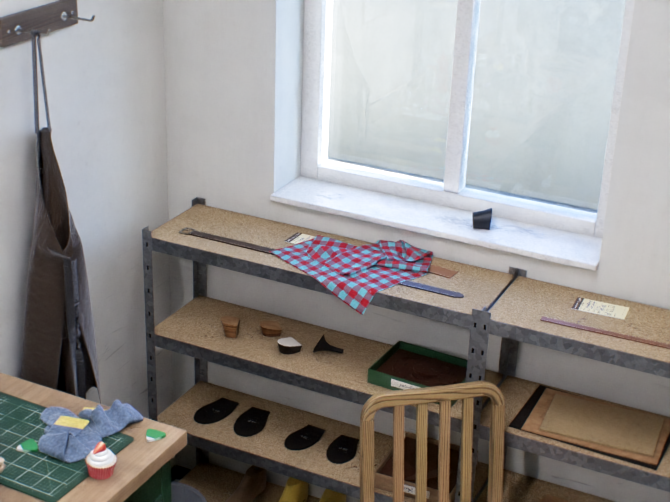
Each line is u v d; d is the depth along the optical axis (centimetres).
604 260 322.0
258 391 392.8
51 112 317.8
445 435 312.0
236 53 349.6
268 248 344.2
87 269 348.1
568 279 328.7
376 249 342.9
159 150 369.5
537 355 341.6
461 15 333.4
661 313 315.5
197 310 377.7
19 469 271.7
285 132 360.1
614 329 306.2
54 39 312.6
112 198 352.0
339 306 366.0
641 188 310.1
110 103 341.1
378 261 335.1
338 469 356.5
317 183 369.5
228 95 356.1
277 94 350.2
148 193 369.0
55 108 319.0
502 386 341.1
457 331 350.6
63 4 309.9
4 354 321.5
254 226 359.4
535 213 344.6
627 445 312.7
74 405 297.9
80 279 320.4
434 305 315.2
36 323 317.0
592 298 322.3
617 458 309.4
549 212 343.0
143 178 364.7
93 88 332.3
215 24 349.2
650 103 301.1
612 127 325.3
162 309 391.4
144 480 275.6
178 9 353.0
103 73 335.0
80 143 332.2
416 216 347.8
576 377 338.6
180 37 356.2
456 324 314.0
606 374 334.1
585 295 323.8
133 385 385.0
